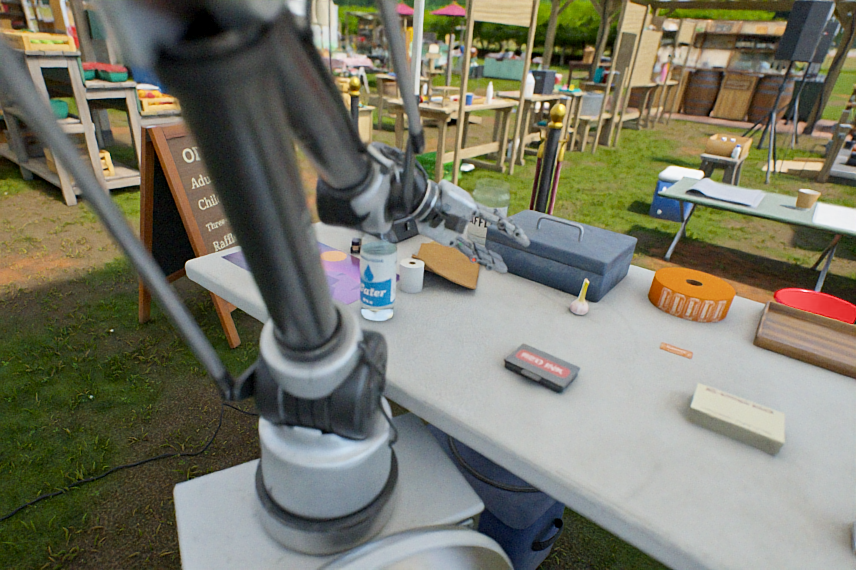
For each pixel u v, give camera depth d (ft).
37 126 0.909
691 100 36.344
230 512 2.200
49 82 12.753
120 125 20.614
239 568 1.975
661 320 3.131
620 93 21.792
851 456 2.136
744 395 2.481
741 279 9.892
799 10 16.166
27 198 11.783
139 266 1.219
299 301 1.442
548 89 18.215
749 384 2.567
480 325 2.947
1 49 0.810
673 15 57.889
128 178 12.394
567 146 22.231
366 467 1.959
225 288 3.241
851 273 10.281
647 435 2.180
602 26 35.951
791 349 2.802
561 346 2.791
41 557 4.004
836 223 8.925
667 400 2.409
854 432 2.277
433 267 3.620
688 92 36.525
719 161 13.650
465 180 15.711
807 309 8.545
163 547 4.140
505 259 3.625
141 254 1.203
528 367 2.491
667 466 2.023
